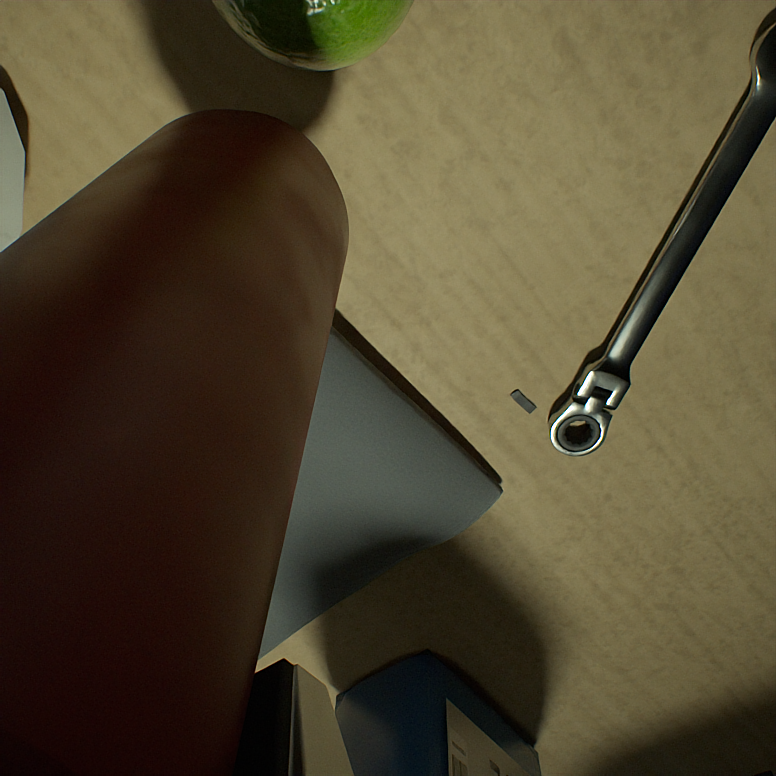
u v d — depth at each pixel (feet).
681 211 0.788
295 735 0.262
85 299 0.282
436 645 1.115
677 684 1.140
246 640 0.247
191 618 0.215
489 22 0.707
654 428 0.919
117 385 0.249
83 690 0.172
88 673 0.176
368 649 1.124
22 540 0.187
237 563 0.250
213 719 0.212
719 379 0.884
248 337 0.328
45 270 0.299
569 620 1.082
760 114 0.723
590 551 1.018
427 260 0.824
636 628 1.085
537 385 0.896
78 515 0.202
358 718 1.065
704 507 0.976
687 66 0.720
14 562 0.182
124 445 0.231
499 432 0.930
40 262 0.307
